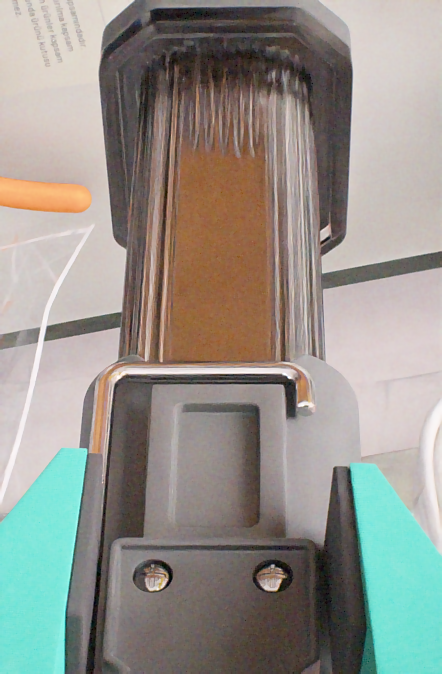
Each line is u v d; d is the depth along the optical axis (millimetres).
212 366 218
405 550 178
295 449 211
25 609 165
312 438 214
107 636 186
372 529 181
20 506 183
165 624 188
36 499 185
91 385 230
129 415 218
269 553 195
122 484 210
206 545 195
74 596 171
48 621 163
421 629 164
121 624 189
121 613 190
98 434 211
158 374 218
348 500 189
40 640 160
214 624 188
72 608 169
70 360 651
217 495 206
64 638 170
